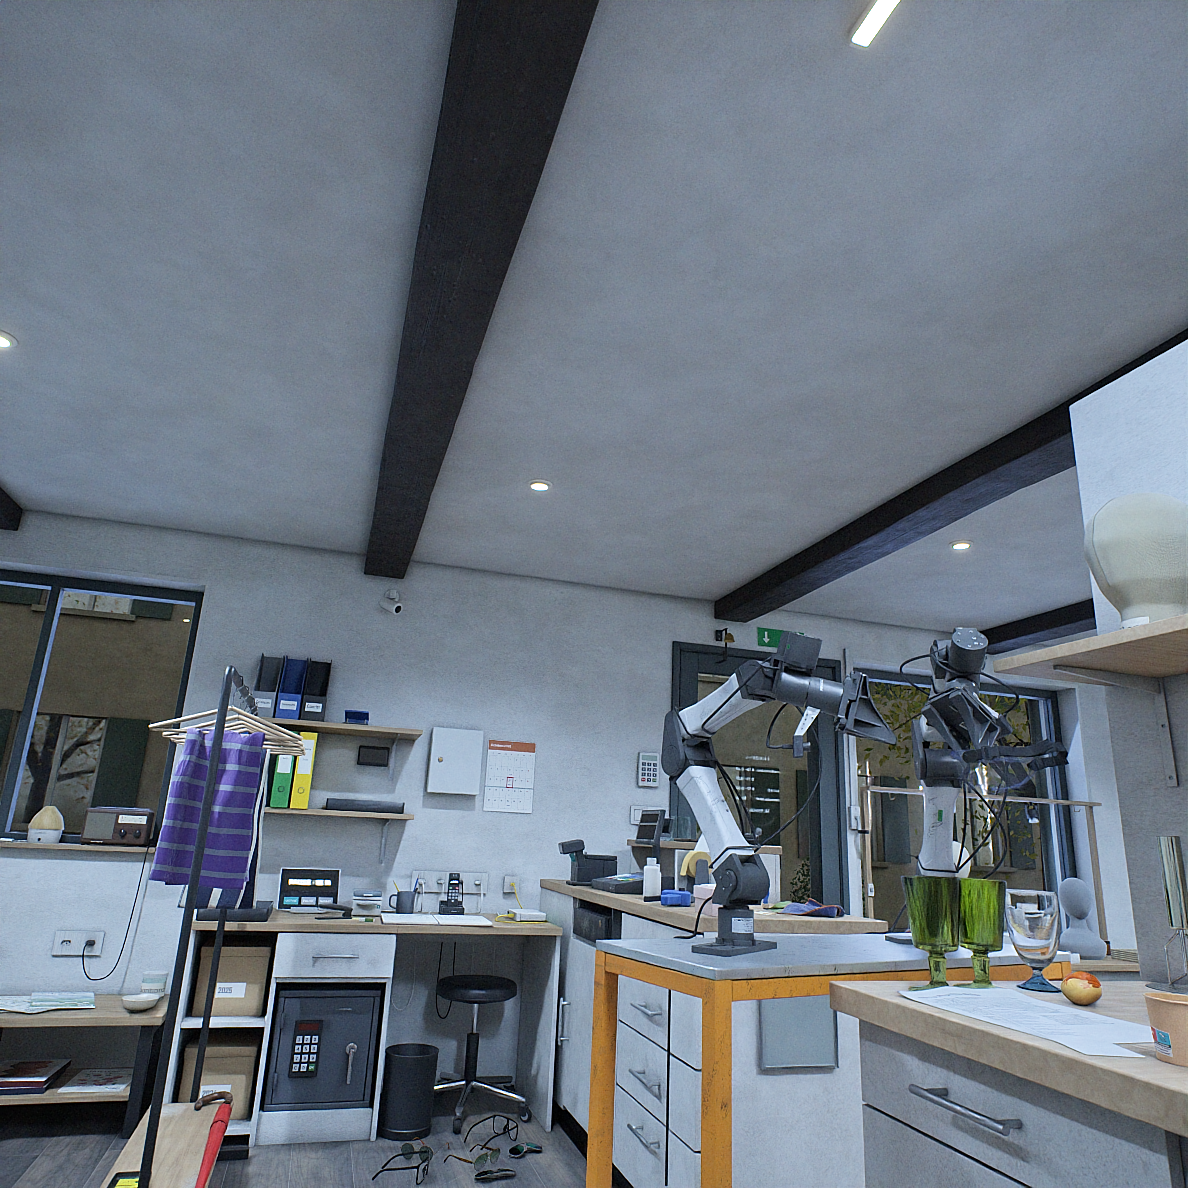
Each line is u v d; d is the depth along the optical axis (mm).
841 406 2558
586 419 2713
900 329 2168
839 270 1958
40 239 1983
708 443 2836
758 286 2028
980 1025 1022
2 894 3386
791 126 1573
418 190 1775
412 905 3641
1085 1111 917
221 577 3943
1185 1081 803
